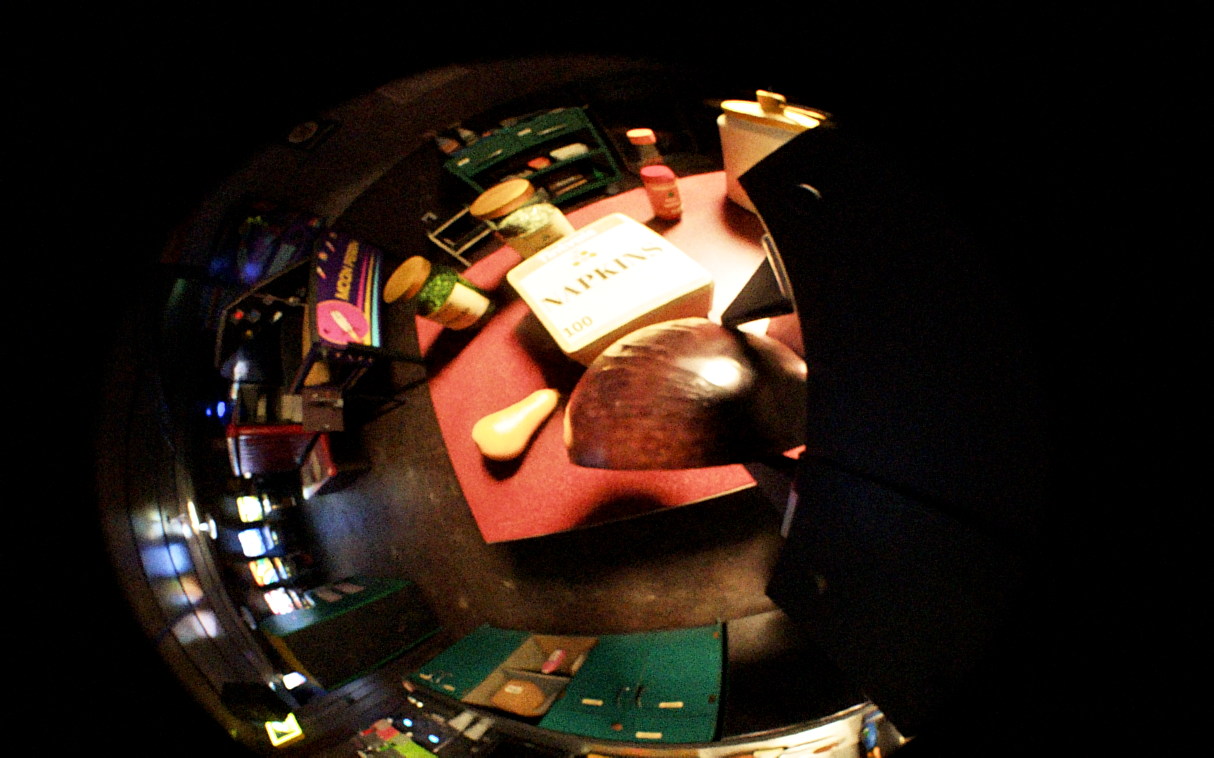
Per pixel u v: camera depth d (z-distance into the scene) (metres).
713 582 1.100
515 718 0.810
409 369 1.796
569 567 1.396
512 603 1.598
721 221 0.213
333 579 3.554
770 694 0.422
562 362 0.323
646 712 0.553
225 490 3.184
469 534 1.665
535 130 0.387
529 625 1.570
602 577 1.325
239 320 0.480
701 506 1.114
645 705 0.597
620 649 1.065
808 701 0.287
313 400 0.995
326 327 0.817
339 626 1.198
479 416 0.379
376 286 1.127
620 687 0.755
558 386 0.327
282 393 1.717
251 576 2.976
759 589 1.005
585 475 0.324
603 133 0.551
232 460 1.190
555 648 1.378
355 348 0.959
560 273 0.224
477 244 1.492
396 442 1.909
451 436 0.405
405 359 1.258
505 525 0.378
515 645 1.309
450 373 0.398
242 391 1.267
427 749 0.384
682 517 1.150
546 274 0.229
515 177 0.789
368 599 1.584
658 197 0.187
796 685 0.398
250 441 1.190
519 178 0.788
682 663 0.807
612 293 0.207
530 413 0.302
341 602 1.523
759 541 1.012
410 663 1.761
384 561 2.273
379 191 0.668
